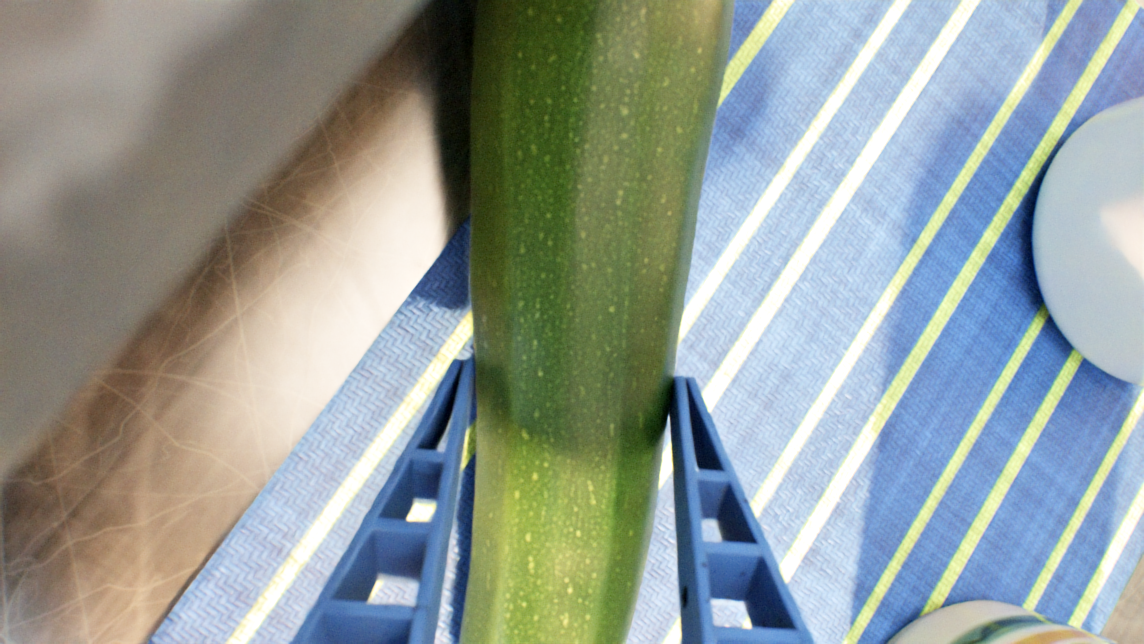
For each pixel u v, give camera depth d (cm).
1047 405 24.1
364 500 19.1
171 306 18.3
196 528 18.4
